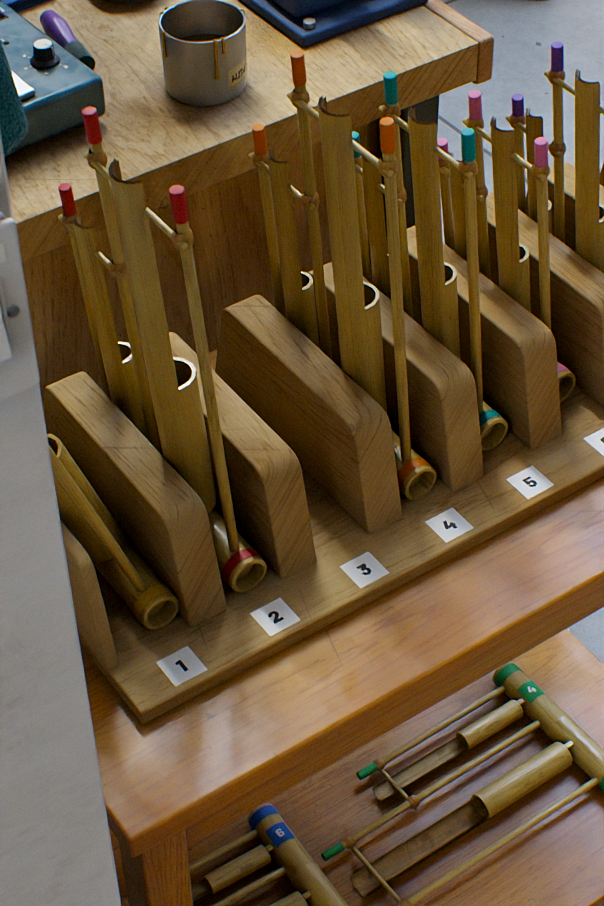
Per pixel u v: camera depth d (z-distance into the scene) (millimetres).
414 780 1800
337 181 1162
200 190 1509
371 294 1265
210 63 1424
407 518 1313
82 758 1010
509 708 1845
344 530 1305
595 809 1783
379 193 1305
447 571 1293
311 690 1215
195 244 1543
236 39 1423
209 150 1413
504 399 1366
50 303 1484
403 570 1276
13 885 1045
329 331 1334
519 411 1355
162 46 1436
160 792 1155
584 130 1299
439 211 1239
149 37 1536
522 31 3185
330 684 1219
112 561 1250
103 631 1196
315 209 1245
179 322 1588
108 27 1549
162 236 1514
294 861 1710
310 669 1229
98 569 1265
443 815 1780
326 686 1217
